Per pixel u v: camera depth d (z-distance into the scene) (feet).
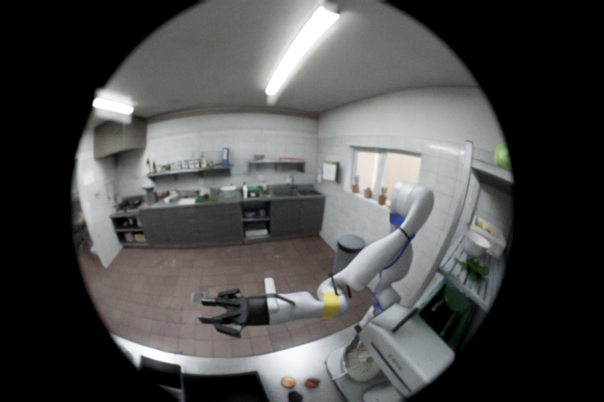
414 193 0.868
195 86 4.025
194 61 2.373
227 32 1.587
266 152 9.324
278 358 1.450
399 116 3.978
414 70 2.067
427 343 0.531
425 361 0.386
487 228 1.218
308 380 1.061
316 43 2.223
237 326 0.816
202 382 0.778
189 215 7.189
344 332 1.862
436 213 3.220
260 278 6.604
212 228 7.882
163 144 6.799
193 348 2.773
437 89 2.191
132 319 2.458
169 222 6.851
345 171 7.544
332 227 9.103
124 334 1.594
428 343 0.525
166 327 3.062
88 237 3.099
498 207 1.173
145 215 6.131
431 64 1.432
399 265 1.139
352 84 4.260
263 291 5.882
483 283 0.587
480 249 0.920
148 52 1.032
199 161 7.375
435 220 3.254
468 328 0.732
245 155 8.960
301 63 3.289
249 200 8.023
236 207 7.979
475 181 1.874
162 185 7.587
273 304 0.831
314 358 1.457
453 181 2.584
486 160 1.414
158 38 0.806
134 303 3.183
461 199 0.849
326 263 7.864
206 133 7.663
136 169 6.426
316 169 10.567
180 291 4.903
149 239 6.582
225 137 8.163
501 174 0.358
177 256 6.995
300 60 3.116
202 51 2.041
